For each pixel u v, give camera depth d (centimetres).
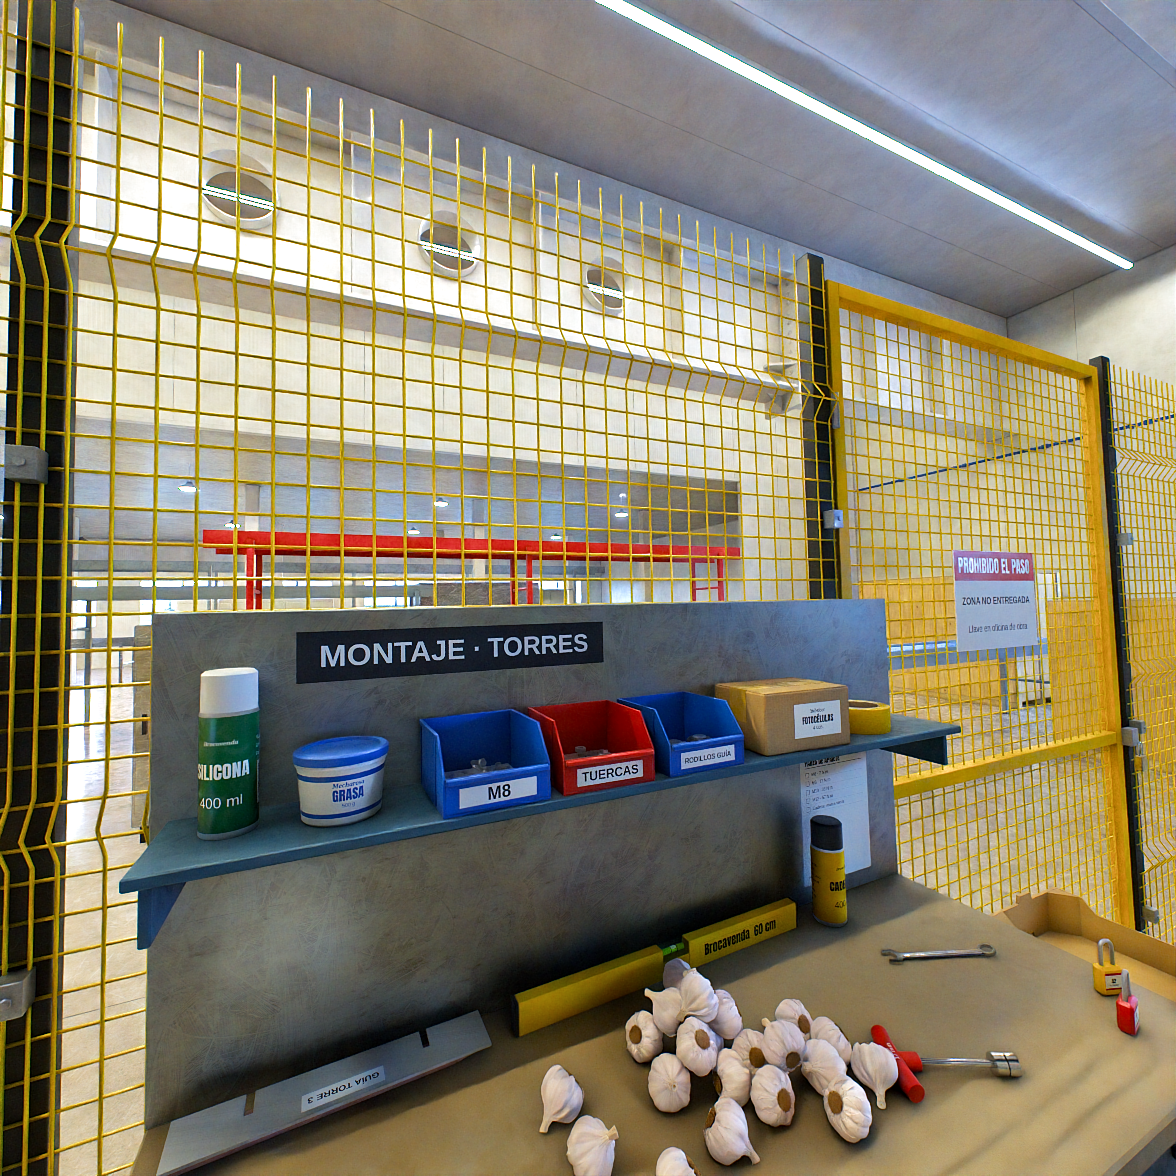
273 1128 65.9
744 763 90.7
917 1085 69.8
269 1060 74.3
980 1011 85.2
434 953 84.1
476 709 88.8
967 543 1005.9
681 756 84.9
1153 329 776.6
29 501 72.5
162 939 70.1
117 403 76.6
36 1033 70.1
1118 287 811.3
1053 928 141.4
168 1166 61.6
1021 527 926.5
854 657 126.7
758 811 112.4
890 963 96.8
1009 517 943.0
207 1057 71.5
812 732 98.0
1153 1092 70.7
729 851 108.7
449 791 69.7
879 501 1168.9
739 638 112.6
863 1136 64.0
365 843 64.9
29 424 72.9
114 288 76.4
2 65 72.9
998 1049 77.9
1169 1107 68.6
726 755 88.8
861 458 1208.9
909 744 121.5
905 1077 71.0
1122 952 131.9
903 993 89.5
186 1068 70.5
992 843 340.8
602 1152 60.5
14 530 71.0
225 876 73.3
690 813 105.3
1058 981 91.5
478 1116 69.4
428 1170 62.9
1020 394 927.7
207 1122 66.8
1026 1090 71.4
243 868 59.6
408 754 84.0
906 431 1113.4
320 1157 64.6
